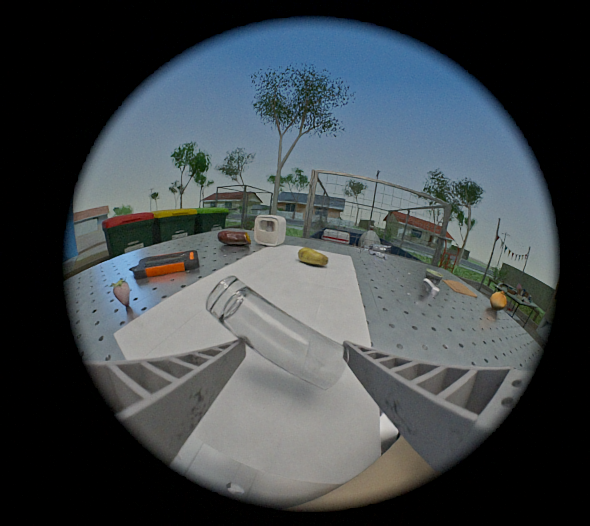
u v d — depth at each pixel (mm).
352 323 219
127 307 113
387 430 64
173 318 146
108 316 72
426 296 337
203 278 270
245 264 382
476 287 3229
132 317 106
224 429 54
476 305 291
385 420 74
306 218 1126
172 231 1213
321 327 204
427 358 143
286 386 111
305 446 55
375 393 50
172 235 1228
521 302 599
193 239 559
